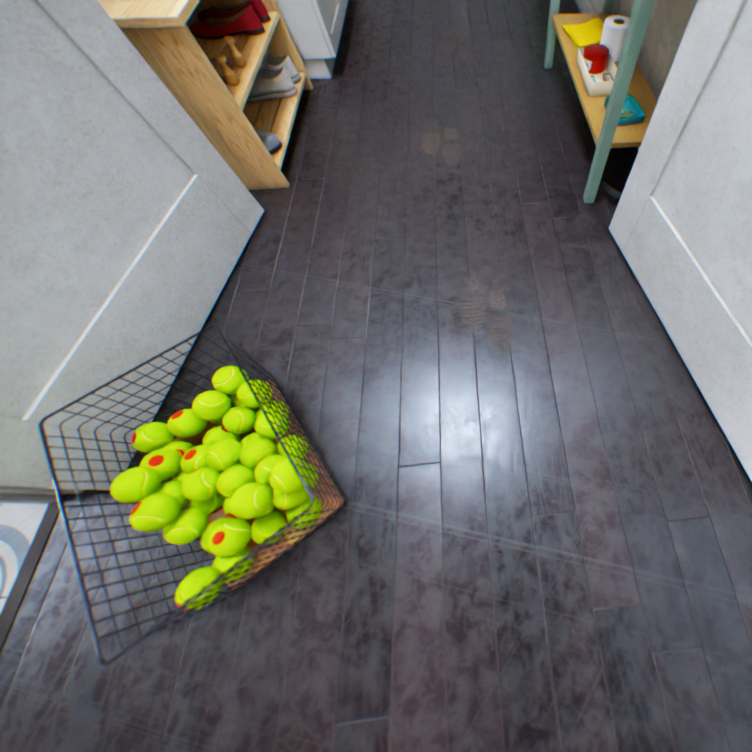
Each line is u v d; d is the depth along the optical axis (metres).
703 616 0.692
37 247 0.629
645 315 1.009
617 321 0.999
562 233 1.149
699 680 0.648
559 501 0.784
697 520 0.769
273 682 0.641
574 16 1.421
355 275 1.062
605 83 1.125
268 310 1.002
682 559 0.736
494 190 1.238
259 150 1.100
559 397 0.894
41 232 0.633
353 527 0.756
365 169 1.280
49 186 0.639
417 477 0.803
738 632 0.681
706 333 0.823
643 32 0.777
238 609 0.688
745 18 0.565
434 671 0.650
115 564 0.720
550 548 0.742
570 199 1.223
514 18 1.830
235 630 0.674
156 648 0.660
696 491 0.797
